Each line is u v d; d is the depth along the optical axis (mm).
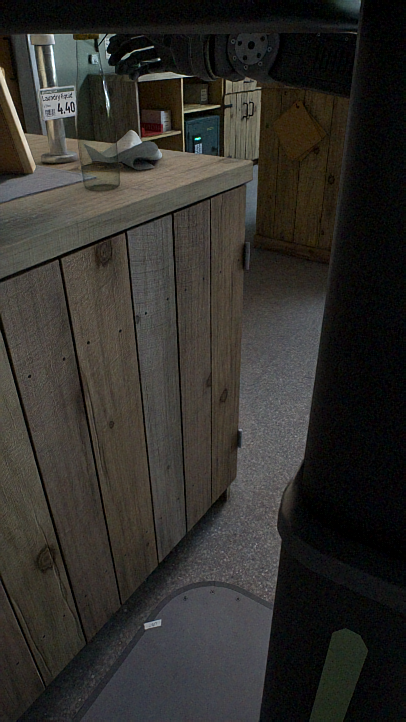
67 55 3412
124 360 793
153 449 948
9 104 730
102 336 733
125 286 740
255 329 2208
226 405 1149
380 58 146
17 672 812
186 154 962
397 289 172
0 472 653
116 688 760
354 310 187
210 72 629
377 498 221
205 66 620
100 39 3587
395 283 172
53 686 988
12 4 195
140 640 823
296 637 285
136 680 770
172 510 1091
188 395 992
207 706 737
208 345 995
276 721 353
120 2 173
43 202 689
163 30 229
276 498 1400
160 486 1014
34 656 840
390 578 223
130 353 800
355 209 172
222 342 1041
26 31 207
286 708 332
